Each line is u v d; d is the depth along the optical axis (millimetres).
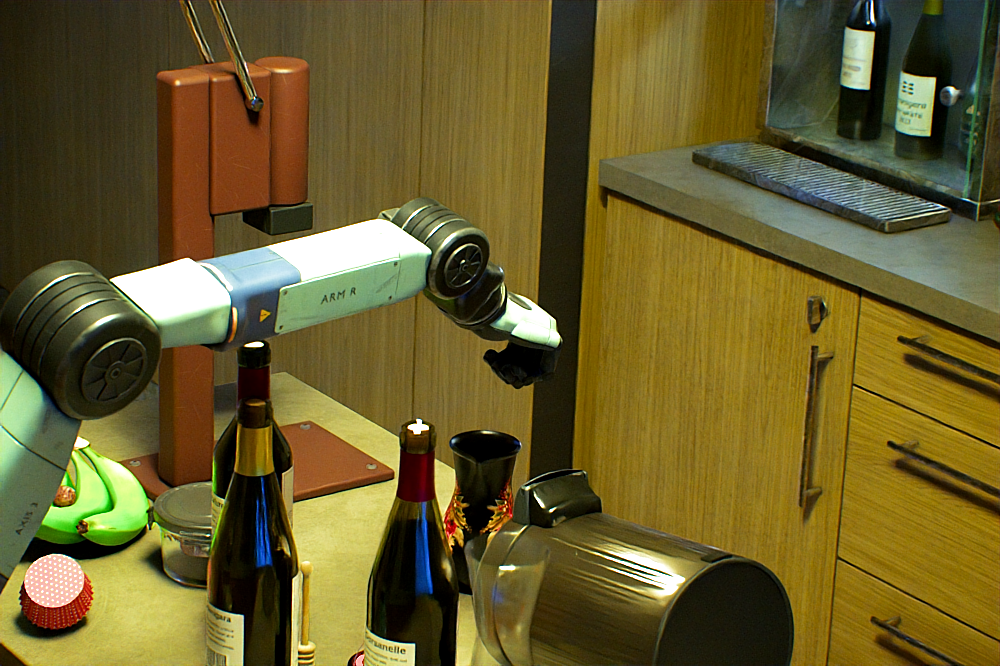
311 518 2693
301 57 4669
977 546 3582
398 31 4390
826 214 3867
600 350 4231
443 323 4427
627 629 2146
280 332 2146
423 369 4505
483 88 4210
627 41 4143
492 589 2287
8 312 2017
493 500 2503
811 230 3783
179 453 2705
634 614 2144
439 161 4353
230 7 4851
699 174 4056
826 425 3799
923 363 3608
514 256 4217
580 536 2251
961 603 3628
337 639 2423
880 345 3674
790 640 2216
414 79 4374
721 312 3956
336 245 2185
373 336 4625
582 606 2193
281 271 2127
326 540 2640
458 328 4391
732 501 4011
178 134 2588
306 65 2656
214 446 2843
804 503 3817
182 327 2057
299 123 2661
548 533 2276
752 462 3955
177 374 2674
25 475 2023
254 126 2628
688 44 4223
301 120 2662
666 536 2225
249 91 2598
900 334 3637
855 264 3660
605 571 2195
